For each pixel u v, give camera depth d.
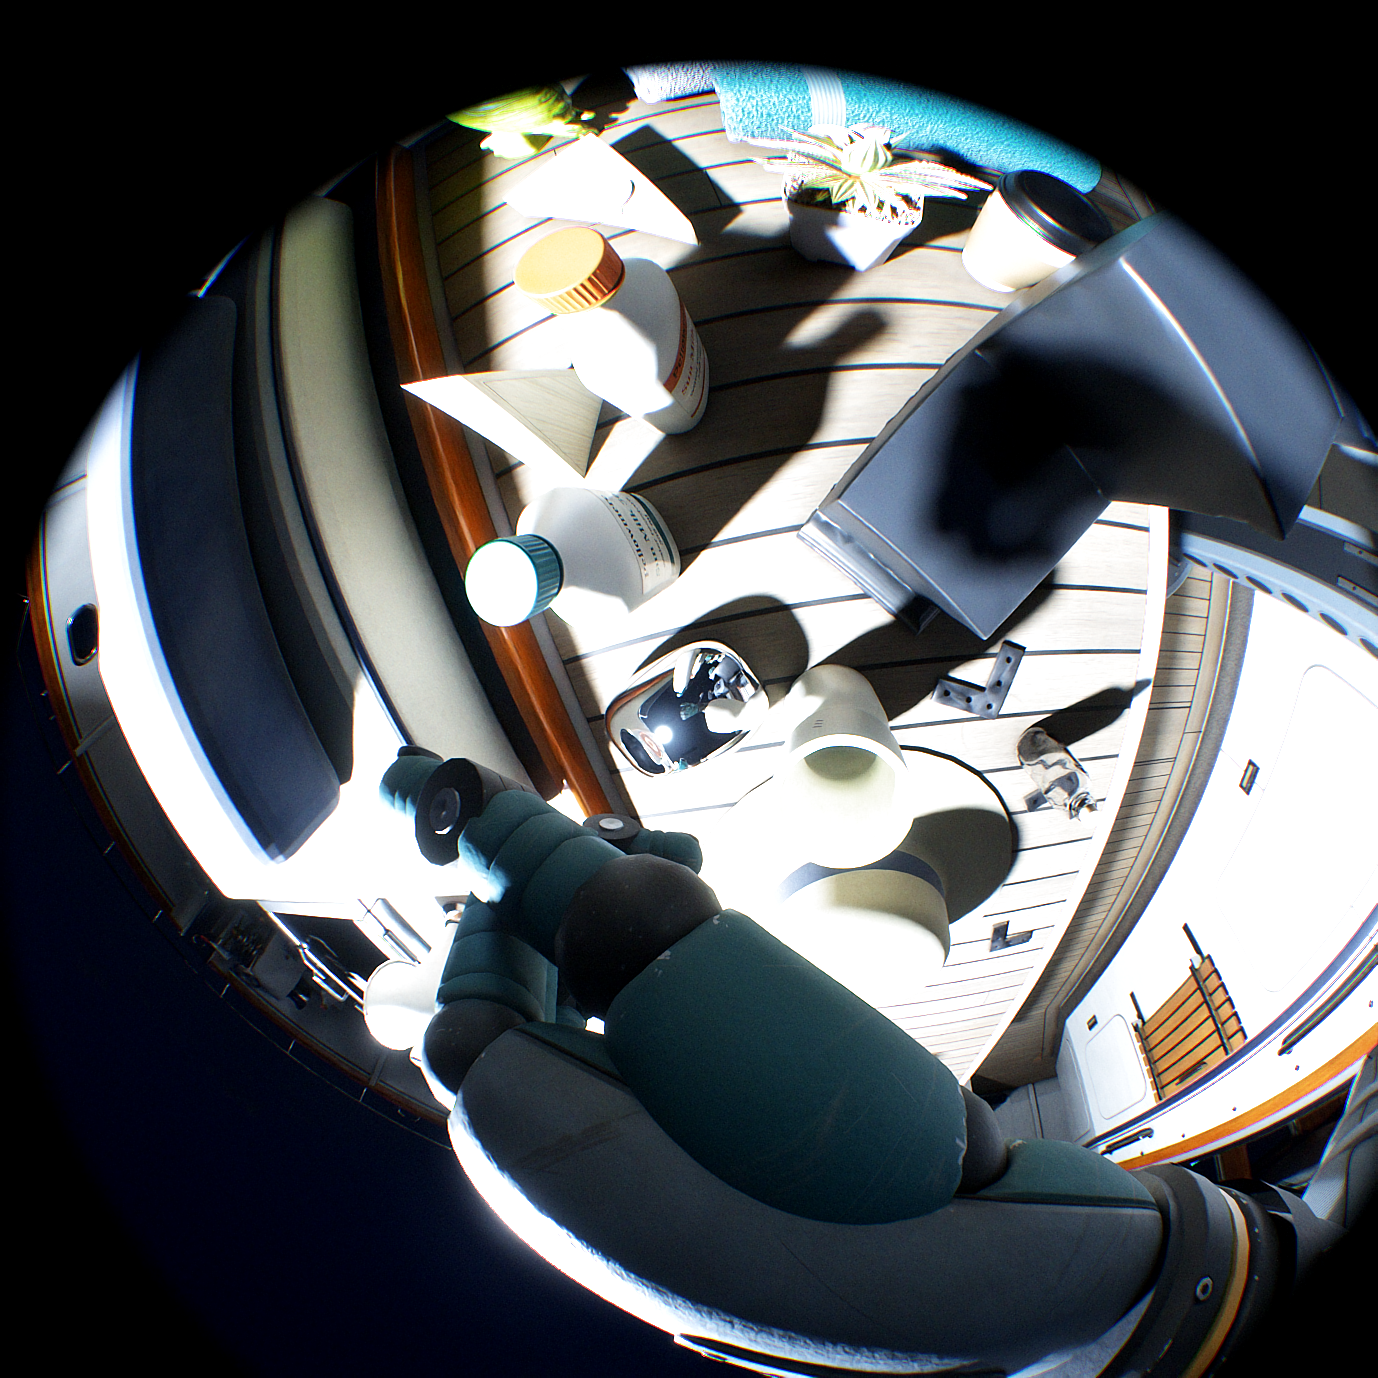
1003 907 0.427
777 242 0.093
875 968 0.342
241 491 0.092
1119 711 0.264
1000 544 0.128
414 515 0.221
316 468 0.117
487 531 0.228
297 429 0.090
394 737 0.222
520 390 0.112
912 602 0.232
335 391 0.100
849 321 0.132
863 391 0.164
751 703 0.265
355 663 0.188
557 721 0.316
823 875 0.354
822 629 0.270
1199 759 0.779
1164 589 0.192
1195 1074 0.643
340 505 0.144
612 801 0.390
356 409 0.124
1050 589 0.221
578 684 0.313
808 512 0.222
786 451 0.197
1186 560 0.351
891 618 0.259
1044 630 0.241
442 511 0.195
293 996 1.345
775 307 0.131
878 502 0.128
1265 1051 0.381
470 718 0.284
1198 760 0.784
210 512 0.071
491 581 0.111
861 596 0.252
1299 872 0.374
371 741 0.217
